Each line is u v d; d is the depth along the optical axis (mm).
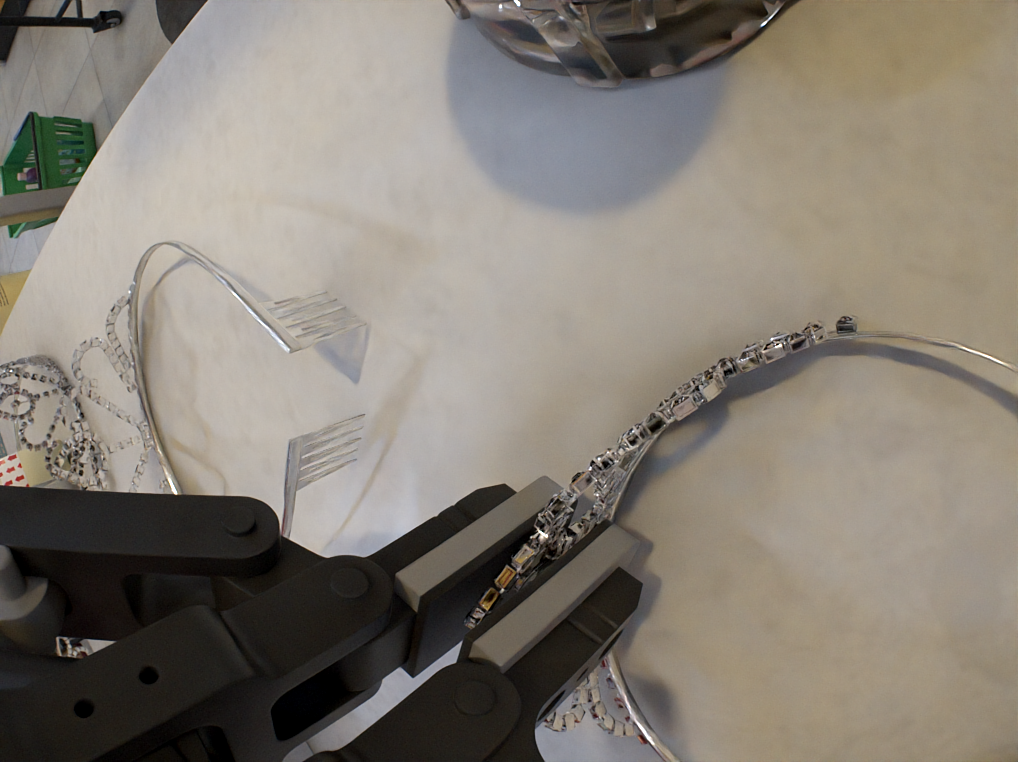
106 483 203
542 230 121
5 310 536
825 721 115
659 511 124
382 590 83
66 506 79
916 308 89
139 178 191
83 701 54
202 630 66
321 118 142
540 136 116
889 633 103
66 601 82
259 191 159
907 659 102
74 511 79
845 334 91
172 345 202
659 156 105
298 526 188
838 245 94
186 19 652
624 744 145
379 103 132
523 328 129
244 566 83
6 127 2096
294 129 147
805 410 104
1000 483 87
